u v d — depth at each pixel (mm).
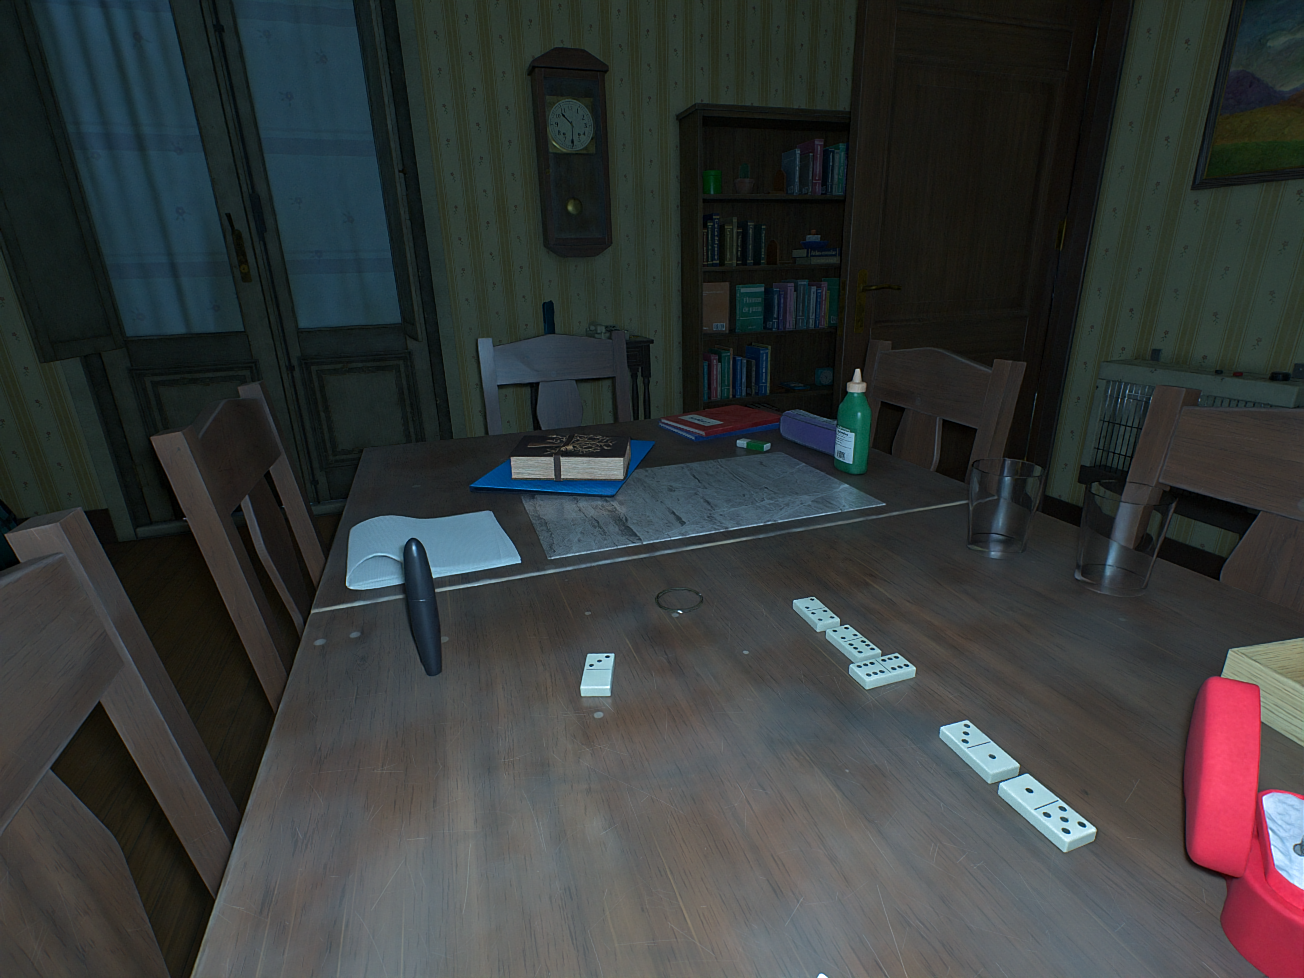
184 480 704
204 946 332
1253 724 301
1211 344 2028
